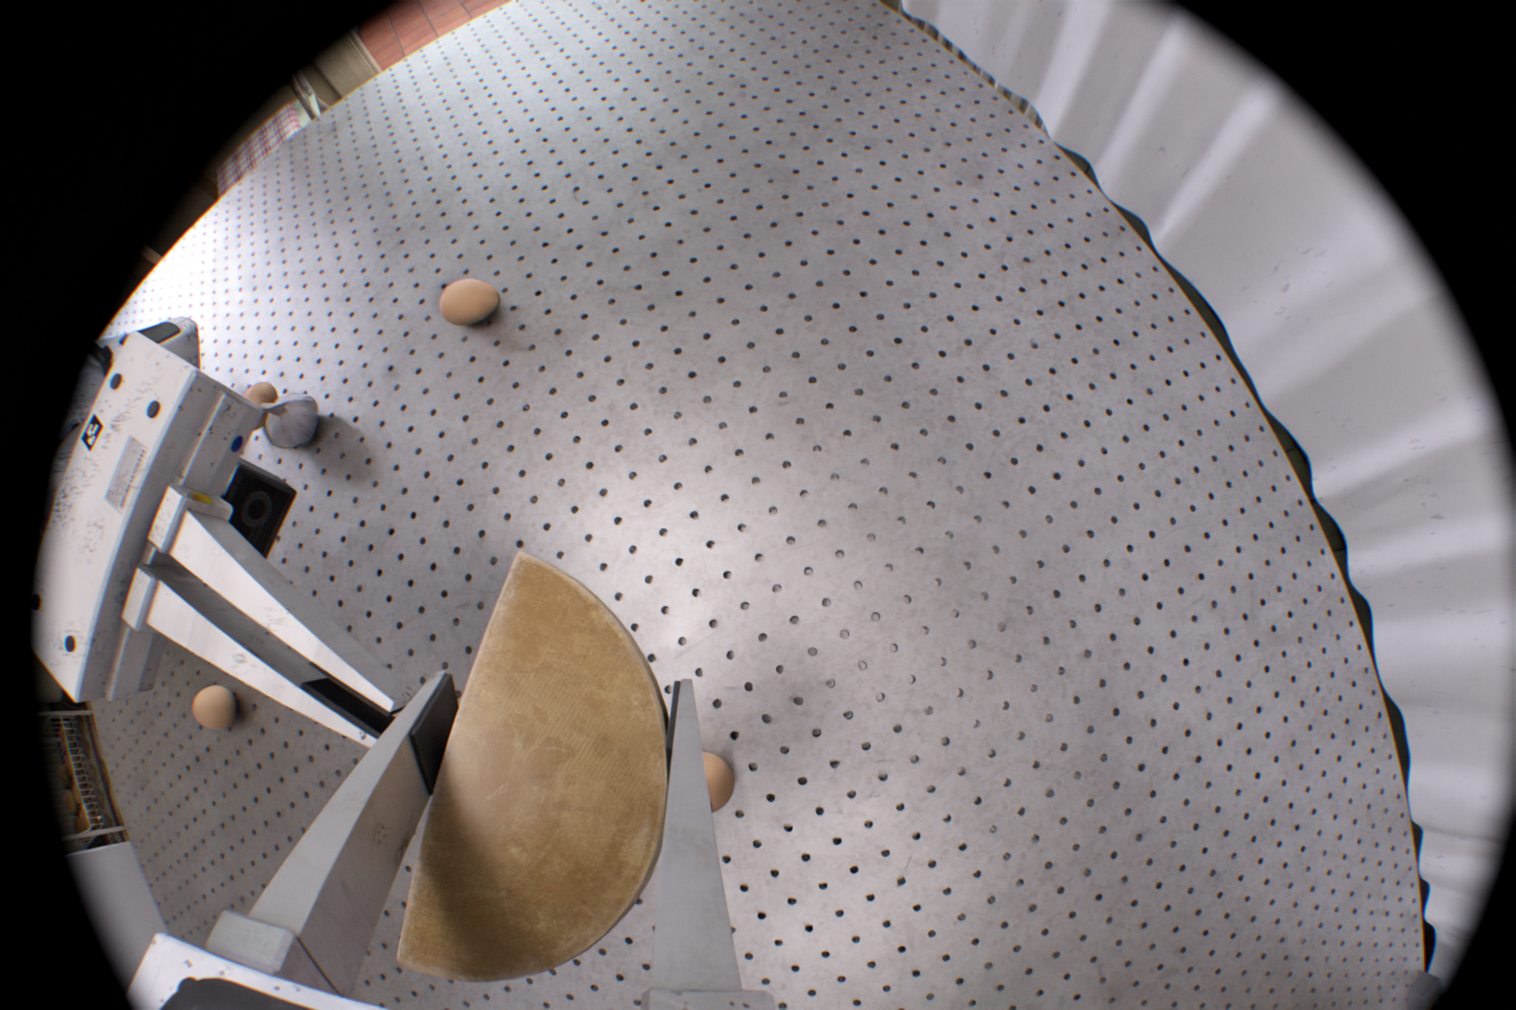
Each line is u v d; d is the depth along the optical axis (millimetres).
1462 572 310
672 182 496
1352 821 443
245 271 510
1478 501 274
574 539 476
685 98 499
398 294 495
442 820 172
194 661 484
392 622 477
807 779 462
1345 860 441
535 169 498
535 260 491
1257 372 455
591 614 190
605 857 179
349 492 485
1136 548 463
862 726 463
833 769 462
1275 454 466
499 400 484
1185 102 316
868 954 454
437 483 482
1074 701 469
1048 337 474
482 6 1466
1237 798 450
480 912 170
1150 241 545
